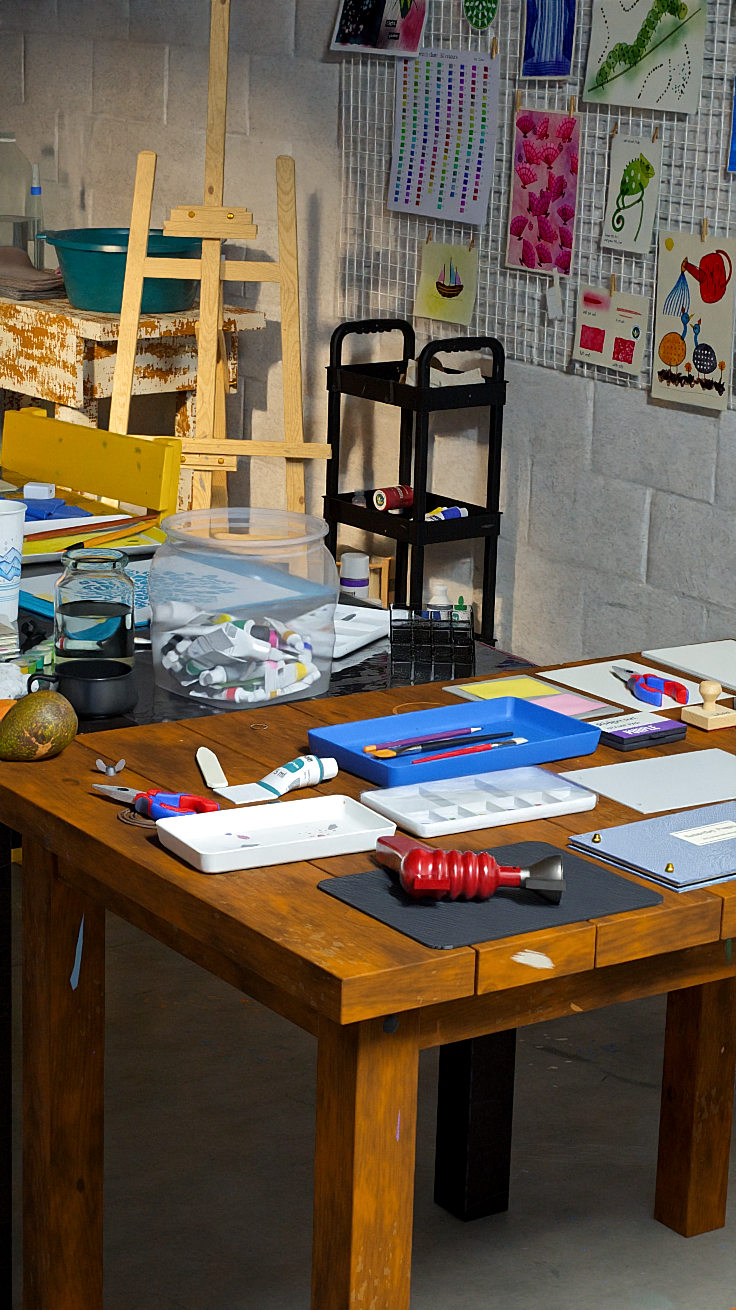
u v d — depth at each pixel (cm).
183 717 336.1
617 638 586.5
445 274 618.1
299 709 330.2
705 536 559.1
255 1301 352.6
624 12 557.1
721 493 553.5
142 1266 360.9
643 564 576.7
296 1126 404.9
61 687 332.4
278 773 298.5
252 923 257.9
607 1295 357.0
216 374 615.1
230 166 692.7
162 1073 422.3
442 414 629.7
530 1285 359.1
